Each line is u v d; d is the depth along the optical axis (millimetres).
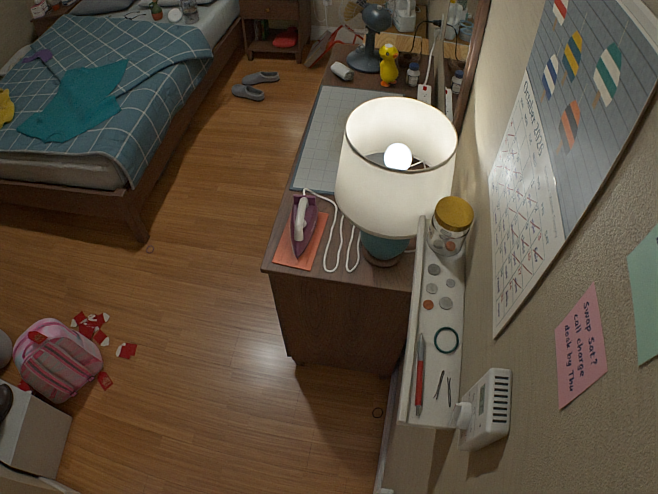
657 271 208
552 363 347
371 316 1351
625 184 259
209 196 2431
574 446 267
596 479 221
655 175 219
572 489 247
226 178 2505
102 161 1876
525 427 372
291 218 1255
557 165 389
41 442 1453
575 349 306
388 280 1190
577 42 336
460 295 769
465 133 976
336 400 1809
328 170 1404
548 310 380
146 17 2678
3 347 1757
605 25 274
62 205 2115
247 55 3163
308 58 3073
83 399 1762
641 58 223
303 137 1501
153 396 1796
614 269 265
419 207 899
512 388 435
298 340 1621
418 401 654
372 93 1637
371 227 957
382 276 1196
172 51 2254
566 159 366
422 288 777
